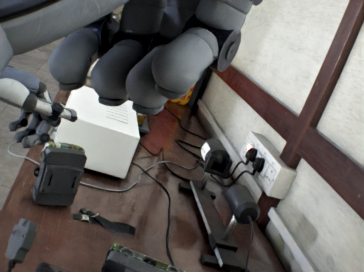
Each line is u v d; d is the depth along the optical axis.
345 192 0.851
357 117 0.919
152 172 1.218
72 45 0.125
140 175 1.157
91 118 1.031
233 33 0.106
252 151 1.240
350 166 0.861
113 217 0.905
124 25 0.132
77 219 0.842
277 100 1.294
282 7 1.509
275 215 1.109
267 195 1.109
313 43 1.212
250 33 1.759
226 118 1.737
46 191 0.813
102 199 0.960
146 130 1.465
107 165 1.052
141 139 1.446
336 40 1.046
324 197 0.953
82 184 0.988
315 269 0.886
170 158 1.381
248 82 1.561
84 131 1.010
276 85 1.377
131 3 0.131
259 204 1.195
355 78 0.965
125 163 1.057
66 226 0.803
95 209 0.907
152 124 1.657
